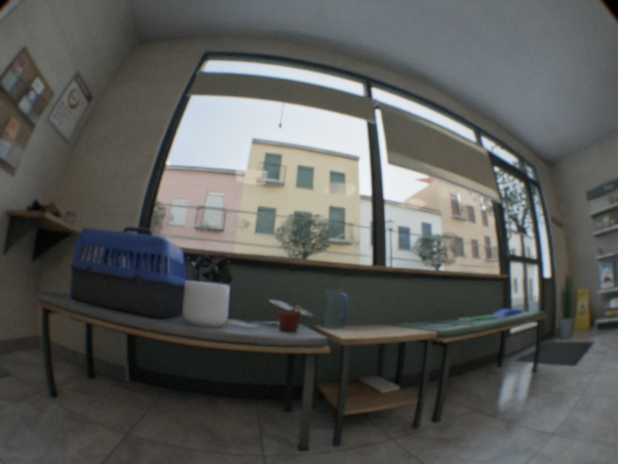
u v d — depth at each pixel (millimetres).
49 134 792
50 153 859
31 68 375
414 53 1600
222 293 784
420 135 1666
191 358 1114
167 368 1069
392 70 1866
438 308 1490
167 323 679
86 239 702
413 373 1362
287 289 1301
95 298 666
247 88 1405
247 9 1275
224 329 749
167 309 766
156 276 736
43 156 797
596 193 1580
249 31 1517
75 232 922
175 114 1335
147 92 1291
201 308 731
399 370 1186
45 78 539
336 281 1368
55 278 937
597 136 1311
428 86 1953
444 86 1903
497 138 2147
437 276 1519
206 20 1326
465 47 1334
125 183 1160
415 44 1494
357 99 1587
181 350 1110
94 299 665
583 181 1844
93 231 729
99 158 1137
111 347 975
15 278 653
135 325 639
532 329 1748
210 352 1145
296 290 1310
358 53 1734
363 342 790
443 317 1487
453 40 1311
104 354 952
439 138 1722
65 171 1054
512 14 731
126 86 1261
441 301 1506
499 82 1559
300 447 678
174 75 1363
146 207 1194
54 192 993
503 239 1792
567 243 2242
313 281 1340
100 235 725
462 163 1726
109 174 1141
